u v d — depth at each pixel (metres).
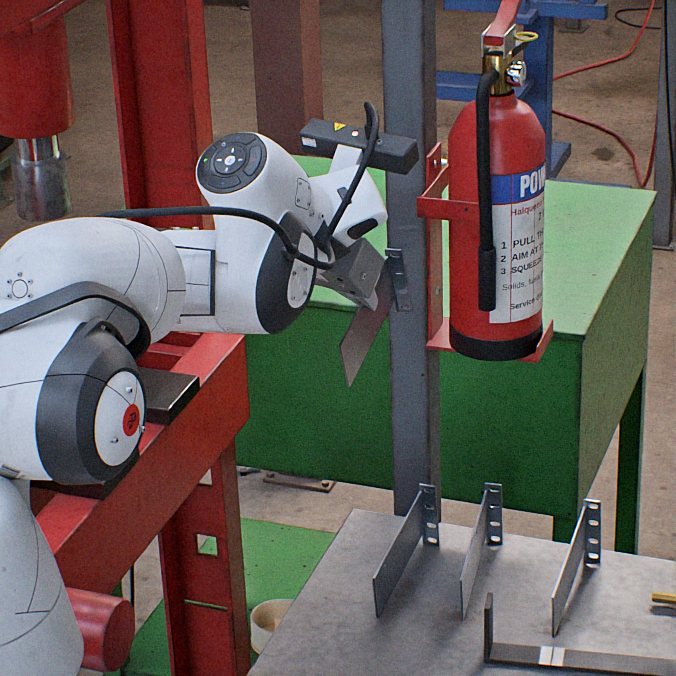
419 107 2.007
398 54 1.987
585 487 2.505
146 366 2.357
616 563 2.031
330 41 6.435
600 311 2.446
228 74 6.147
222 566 2.564
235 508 2.497
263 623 2.993
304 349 2.503
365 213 1.722
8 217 5.091
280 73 3.353
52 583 1.303
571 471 2.442
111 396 1.250
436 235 2.101
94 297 1.308
